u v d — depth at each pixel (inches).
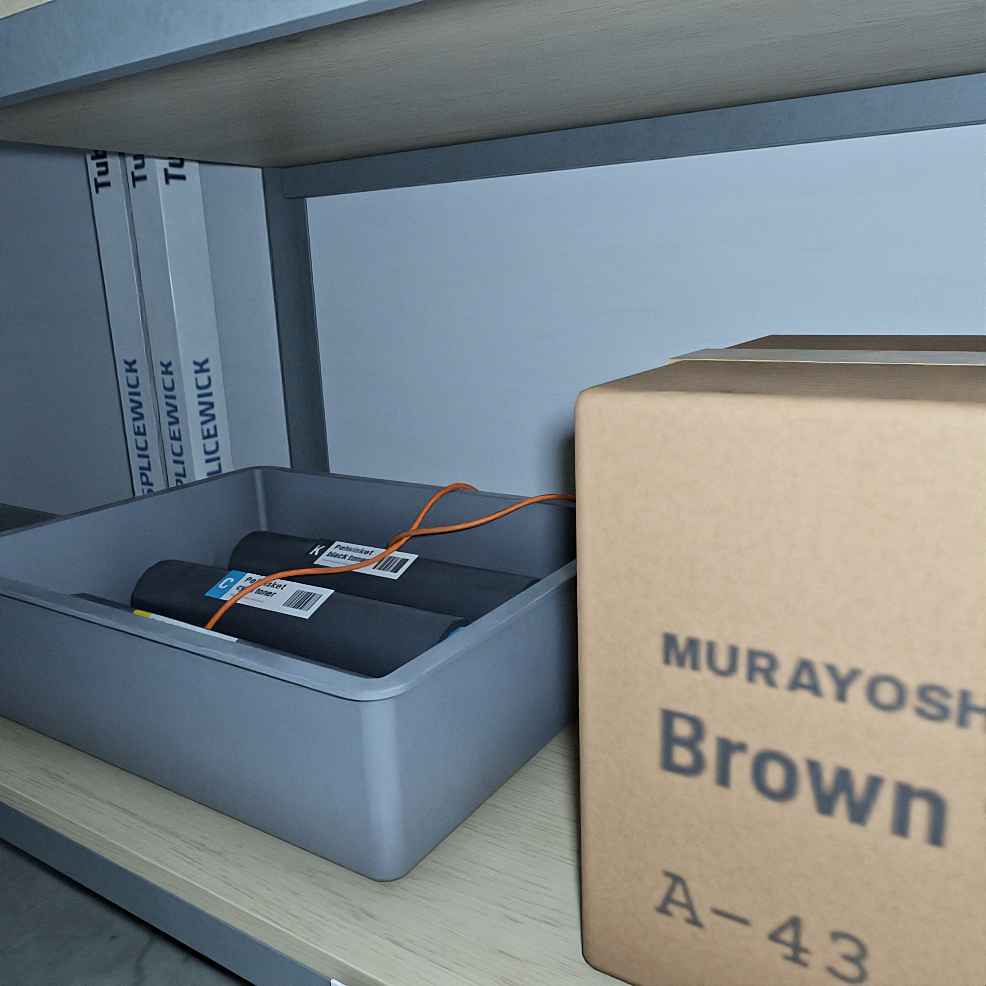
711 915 12.51
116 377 44.57
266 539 29.16
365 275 34.29
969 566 9.65
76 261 44.18
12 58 13.85
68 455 48.60
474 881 16.30
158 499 28.85
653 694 12.19
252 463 40.41
